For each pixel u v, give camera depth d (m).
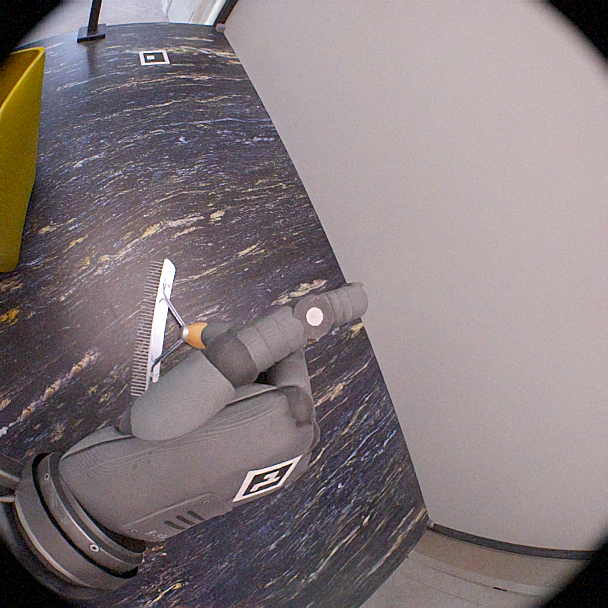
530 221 0.192
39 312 0.174
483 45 0.131
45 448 0.148
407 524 0.446
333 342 0.393
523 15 0.074
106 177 0.231
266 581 0.244
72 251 0.204
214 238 0.309
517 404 0.262
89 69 0.198
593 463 0.160
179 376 0.077
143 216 0.258
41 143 0.170
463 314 0.294
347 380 0.398
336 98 0.292
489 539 0.346
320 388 0.366
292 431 0.080
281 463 0.081
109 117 0.230
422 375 0.379
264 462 0.075
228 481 0.069
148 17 0.888
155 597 0.147
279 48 0.304
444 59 0.171
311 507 0.319
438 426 0.387
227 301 0.308
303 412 0.085
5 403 0.128
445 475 0.409
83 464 0.053
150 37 0.260
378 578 0.369
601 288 0.146
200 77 0.320
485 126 0.184
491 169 0.202
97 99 0.215
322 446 0.351
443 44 0.160
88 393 0.196
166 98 0.283
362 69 0.243
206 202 0.308
